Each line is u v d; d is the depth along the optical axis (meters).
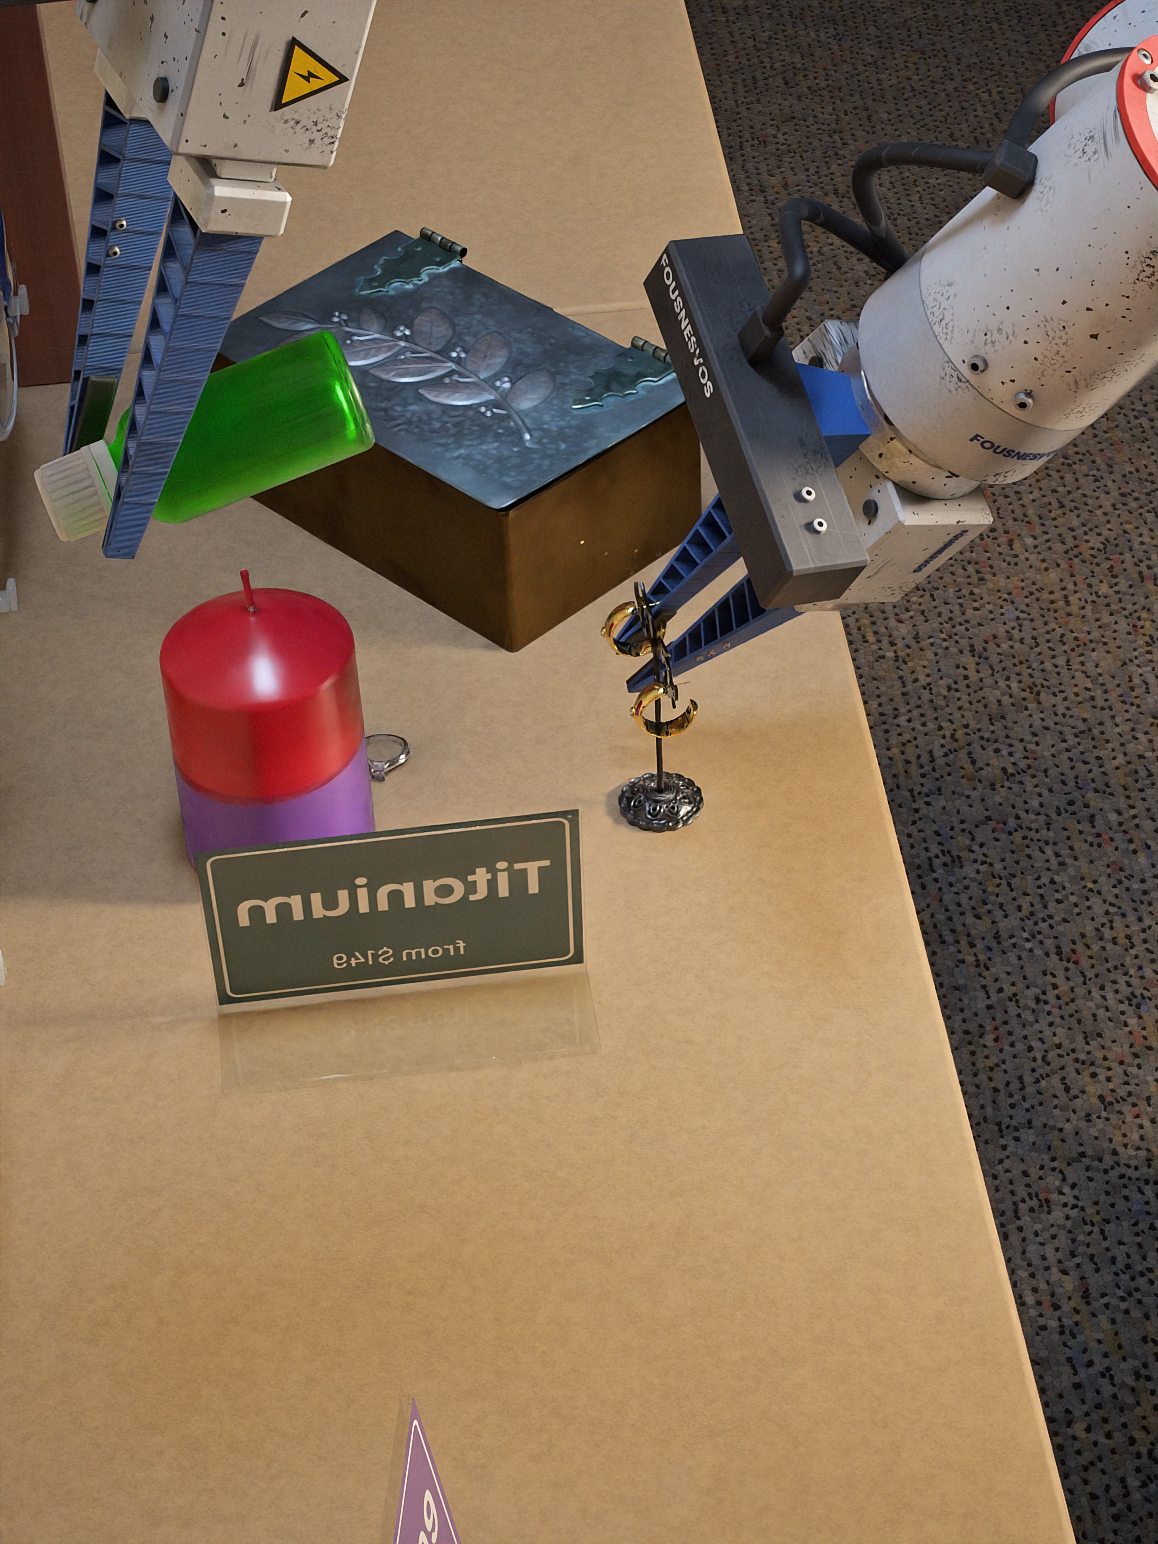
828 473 1.112
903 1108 1.175
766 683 1.347
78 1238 1.145
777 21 3.278
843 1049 1.197
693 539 1.256
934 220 3.006
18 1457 1.078
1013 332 1.079
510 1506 1.057
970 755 2.473
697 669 1.356
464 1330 1.110
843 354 1.164
